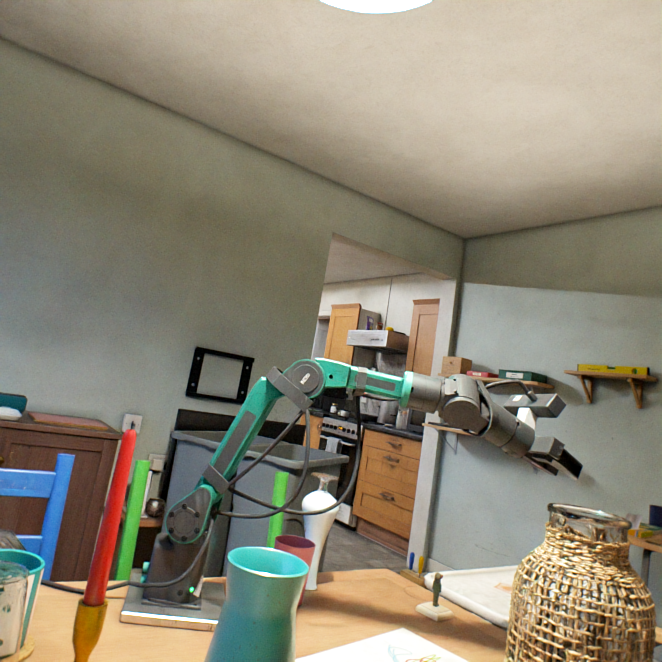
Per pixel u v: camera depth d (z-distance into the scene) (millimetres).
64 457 1060
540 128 2443
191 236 2904
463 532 3486
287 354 3177
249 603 492
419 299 4894
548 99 2214
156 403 2713
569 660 513
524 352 3483
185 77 2540
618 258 3126
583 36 1820
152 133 2831
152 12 2098
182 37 2230
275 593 493
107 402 2578
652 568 2544
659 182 2731
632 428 2810
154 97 2783
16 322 2387
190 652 684
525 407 876
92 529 2105
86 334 2553
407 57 2111
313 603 921
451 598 1062
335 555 3727
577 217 3371
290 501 781
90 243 2602
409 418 4506
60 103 2579
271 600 492
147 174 2796
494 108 2352
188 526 799
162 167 2846
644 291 2951
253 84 2502
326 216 3434
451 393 831
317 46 2141
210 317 2923
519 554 3130
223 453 841
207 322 2911
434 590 968
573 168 2756
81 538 2085
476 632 903
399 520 4052
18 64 2484
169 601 786
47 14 2216
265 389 860
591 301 3196
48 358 2448
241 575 499
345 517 4510
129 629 714
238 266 3048
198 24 2127
